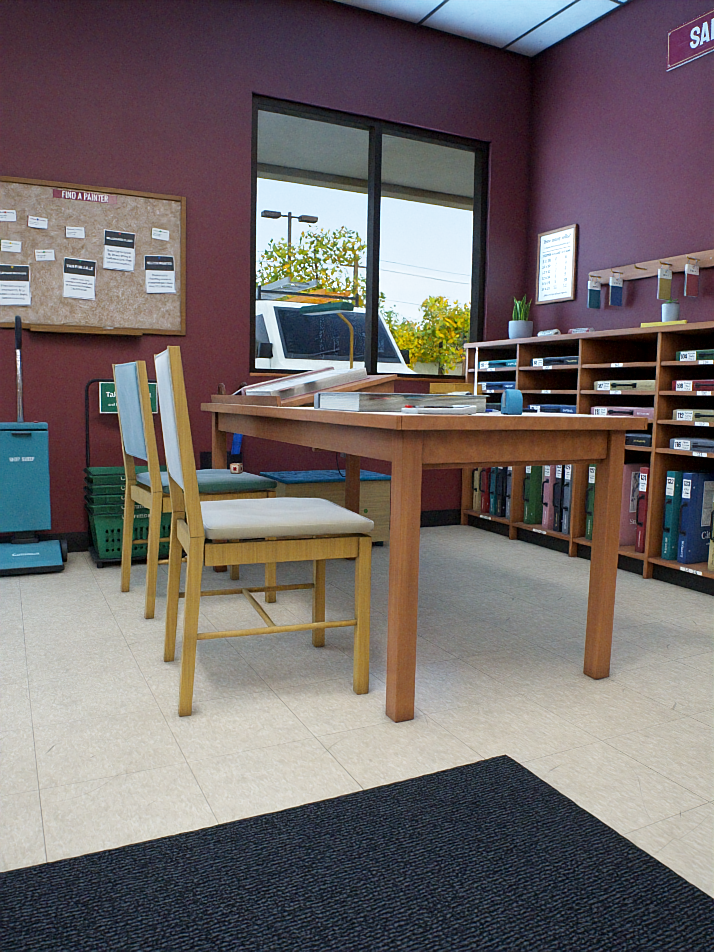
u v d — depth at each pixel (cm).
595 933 105.0
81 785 145.0
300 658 221.0
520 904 111.7
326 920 107.6
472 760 159.6
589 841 128.4
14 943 100.0
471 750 164.2
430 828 132.4
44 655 217.4
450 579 321.5
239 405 270.6
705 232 342.1
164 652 214.8
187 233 367.1
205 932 104.3
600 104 398.2
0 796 139.4
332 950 101.4
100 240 347.8
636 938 103.8
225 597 286.0
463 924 107.1
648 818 136.7
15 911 106.6
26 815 133.4
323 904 111.2
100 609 265.9
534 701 191.8
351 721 178.3
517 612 272.9
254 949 101.2
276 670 210.9
